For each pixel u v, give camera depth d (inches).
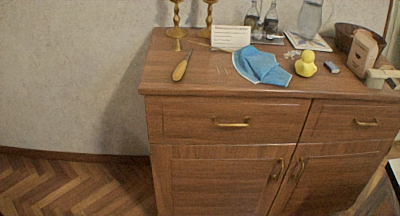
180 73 30.28
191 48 37.16
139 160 62.55
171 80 30.91
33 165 60.37
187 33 40.66
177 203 44.18
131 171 62.11
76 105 53.04
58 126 56.43
